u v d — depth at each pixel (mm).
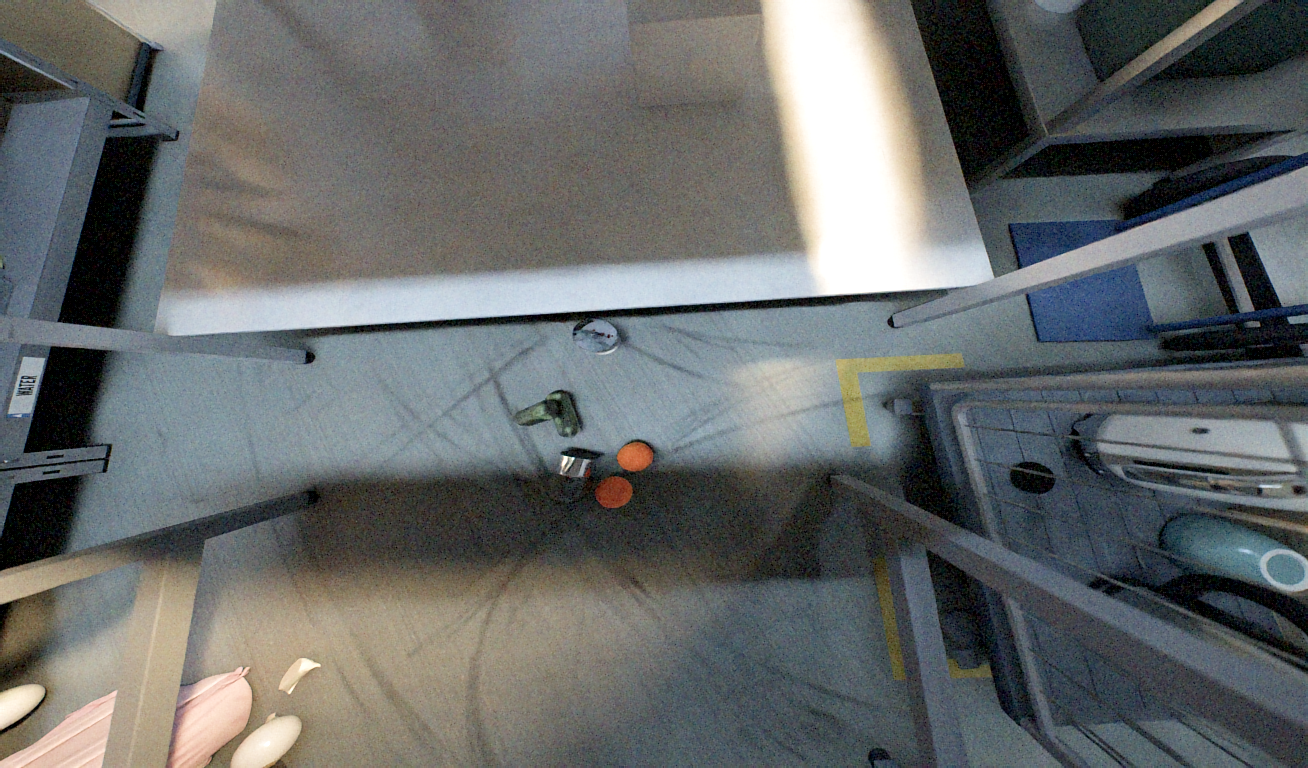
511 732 655
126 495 758
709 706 654
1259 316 612
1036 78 643
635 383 775
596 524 721
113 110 907
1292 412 246
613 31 675
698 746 643
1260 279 726
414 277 587
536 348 796
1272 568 455
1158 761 620
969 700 645
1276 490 356
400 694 672
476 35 682
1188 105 624
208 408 790
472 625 691
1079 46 654
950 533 414
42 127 781
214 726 609
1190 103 625
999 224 824
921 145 609
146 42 973
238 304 586
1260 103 621
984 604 529
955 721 457
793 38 661
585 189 611
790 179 604
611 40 671
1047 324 767
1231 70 620
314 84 670
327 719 667
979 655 568
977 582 537
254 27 702
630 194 606
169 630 519
